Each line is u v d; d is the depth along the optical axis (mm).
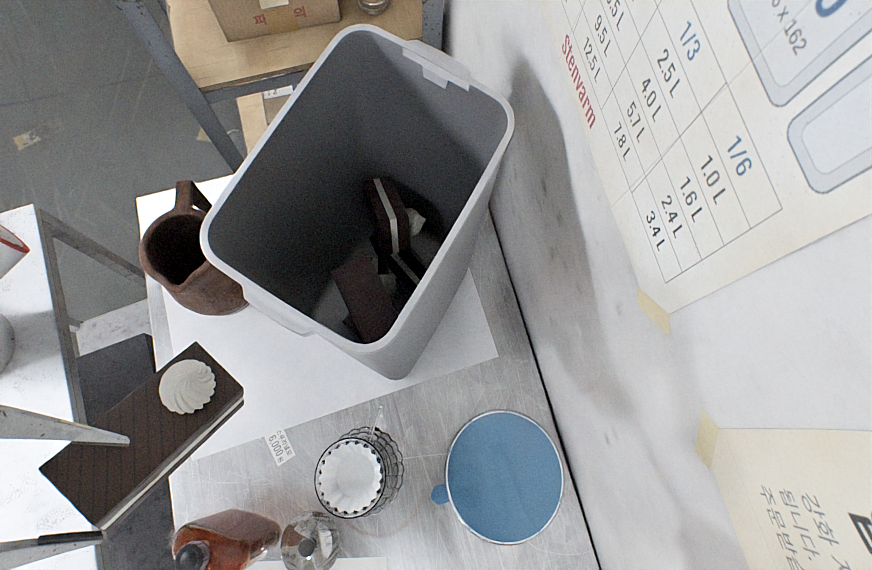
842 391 270
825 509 302
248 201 525
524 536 763
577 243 566
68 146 1881
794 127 258
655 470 511
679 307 397
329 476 670
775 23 256
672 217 378
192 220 748
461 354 850
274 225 599
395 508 791
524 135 656
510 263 877
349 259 884
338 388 834
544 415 827
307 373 840
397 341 507
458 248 572
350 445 661
